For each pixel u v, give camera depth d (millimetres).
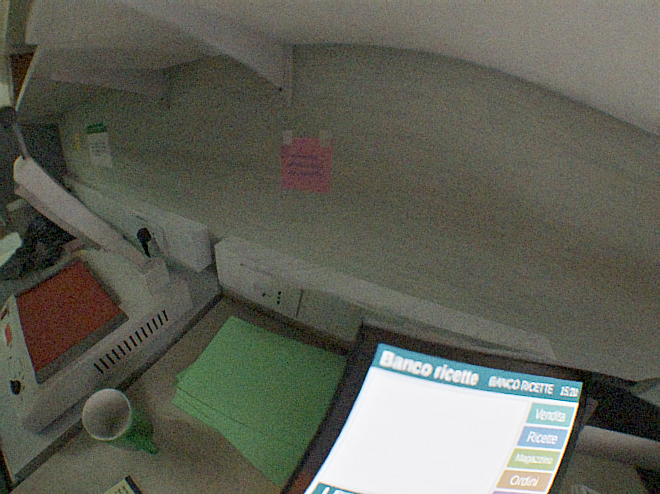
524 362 119
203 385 290
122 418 250
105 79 267
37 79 191
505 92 134
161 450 224
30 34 83
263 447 218
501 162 168
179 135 410
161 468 198
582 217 113
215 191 422
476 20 70
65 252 635
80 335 299
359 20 132
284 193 346
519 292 194
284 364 329
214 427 252
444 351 162
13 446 137
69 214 243
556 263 149
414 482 114
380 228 288
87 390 268
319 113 266
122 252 358
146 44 193
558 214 136
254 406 266
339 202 306
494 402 119
